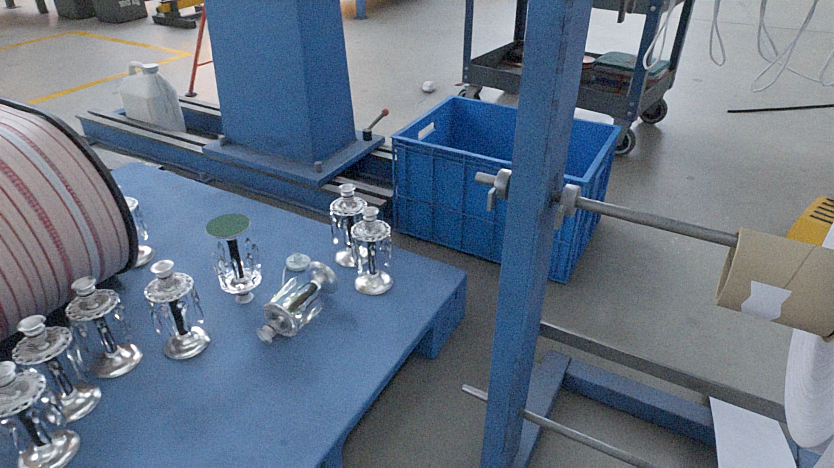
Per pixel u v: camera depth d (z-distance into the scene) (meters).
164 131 2.066
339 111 1.795
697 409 1.053
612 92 2.185
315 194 1.738
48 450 0.857
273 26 1.586
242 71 1.728
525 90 0.562
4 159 0.954
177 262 1.304
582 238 1.481
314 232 1.412
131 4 4.015
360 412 0.950
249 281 1.166
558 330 0.807
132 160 1.948
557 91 0.545
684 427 1.048
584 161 1.626
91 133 2.238
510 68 2.499
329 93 1.726
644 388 1.096
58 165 1.001
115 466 0.856
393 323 1.126
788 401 0.614
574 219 1.337
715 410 1.037
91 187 1.031
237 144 1.892
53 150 1.008
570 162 1.650
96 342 1.083
